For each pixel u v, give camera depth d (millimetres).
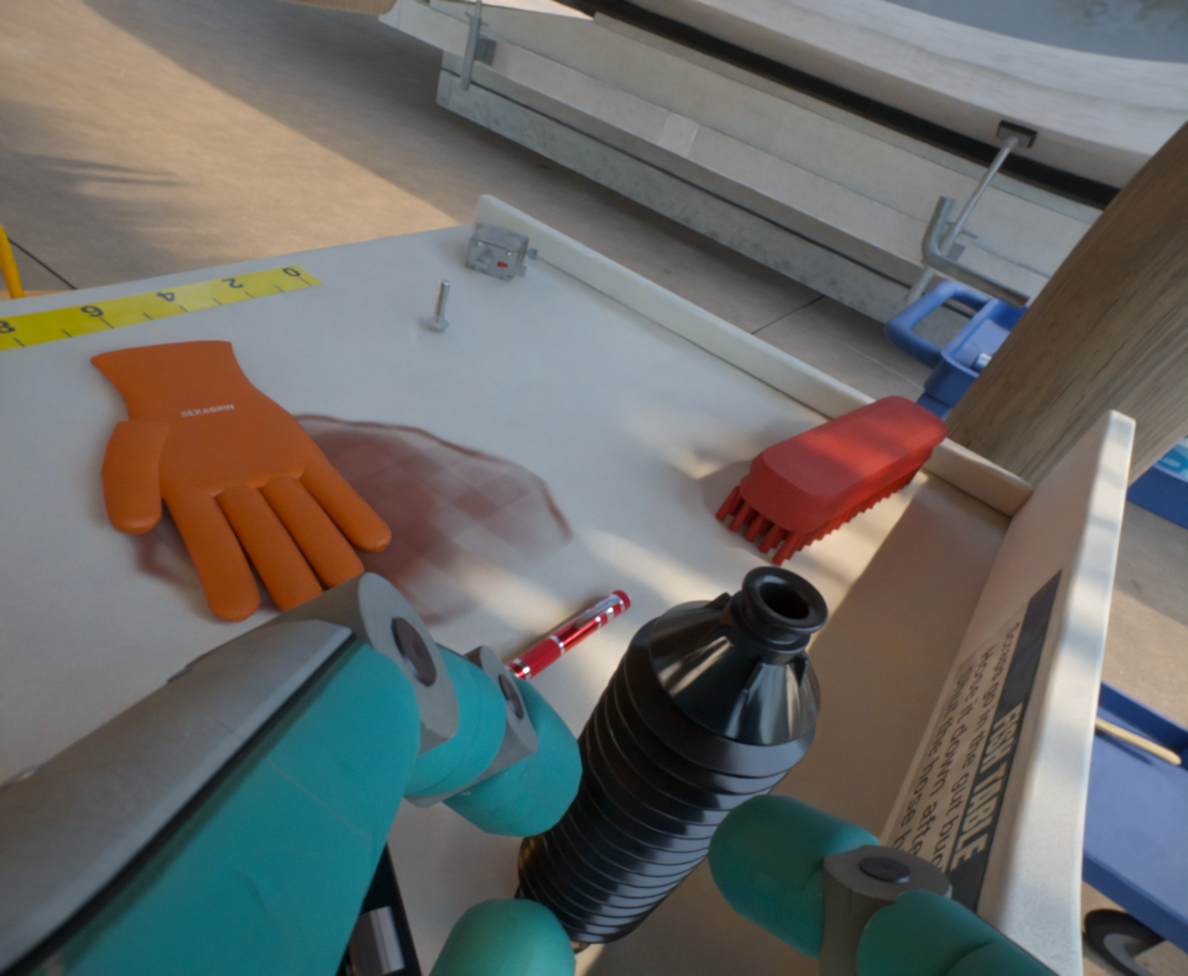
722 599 165
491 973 128
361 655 69
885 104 2830
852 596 459
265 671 56
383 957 193
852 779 352
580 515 449
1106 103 2196
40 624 302
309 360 498
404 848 274
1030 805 227
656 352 650
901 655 429
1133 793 1409
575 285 715
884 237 2959
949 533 546
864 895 115
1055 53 2203
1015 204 2699
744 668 155
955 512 572
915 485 588
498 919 136
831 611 442
